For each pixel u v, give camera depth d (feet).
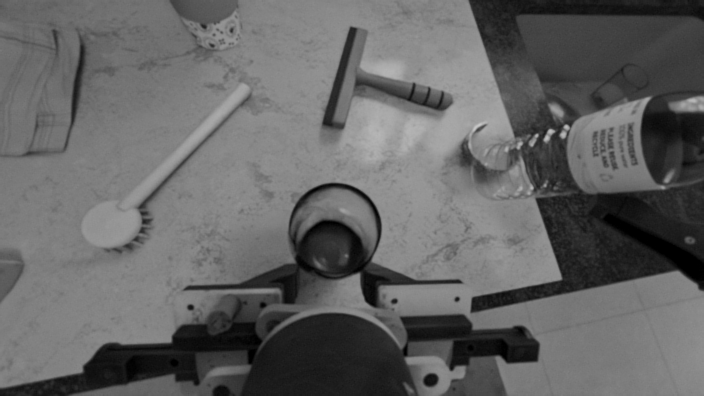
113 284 0.845
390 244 1.004
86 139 0.952
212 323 0.323
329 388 0.199
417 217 1.047
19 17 1.039
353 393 0.196
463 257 1.030
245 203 0.970
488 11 1.427
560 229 1.135
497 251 1.056
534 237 1.095
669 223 0.549
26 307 0.798
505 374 3.787
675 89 1.985
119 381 0.329
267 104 1.088
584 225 1.156
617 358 4.075
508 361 0.379
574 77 2.195
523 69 1.351
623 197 0.598
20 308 0.796
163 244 0.896
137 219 0.831
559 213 1.155
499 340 0.392
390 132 1.133
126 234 0.808
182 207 0.936
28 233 0.850
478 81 1.274
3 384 0.745
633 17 1.725
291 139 1.061
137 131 0.985
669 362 4.174
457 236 1.050
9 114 0.877
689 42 1.883
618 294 4.363
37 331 0.787
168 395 3.191
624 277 1.116
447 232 1.048
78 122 0.964
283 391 0.203
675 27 1.859
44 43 0.933
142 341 0.816
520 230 1.095
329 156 1.064
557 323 4.091
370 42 1.246
